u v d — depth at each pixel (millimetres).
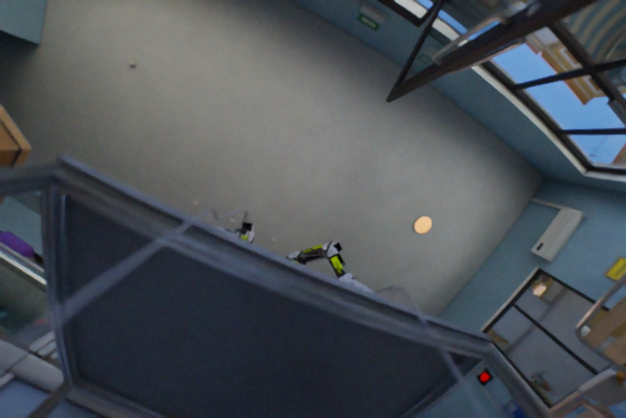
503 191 3203
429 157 3040
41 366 598
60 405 563
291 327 481
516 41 578
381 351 512
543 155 2578
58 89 2672
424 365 537
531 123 2157
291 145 2993
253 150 3014
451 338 455
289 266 426
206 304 461
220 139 2963
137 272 435
